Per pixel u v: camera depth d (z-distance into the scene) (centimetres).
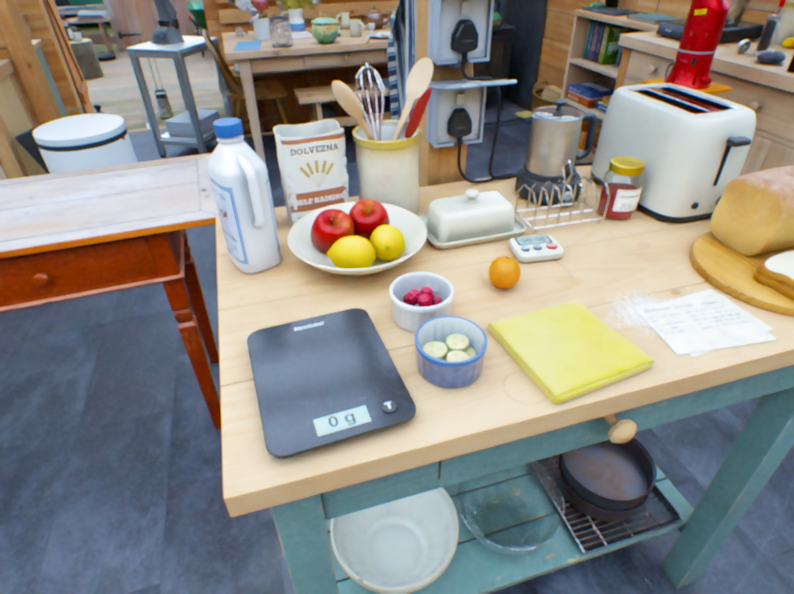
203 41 343.7
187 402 177.8
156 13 705.3
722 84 204.7
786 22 216.2
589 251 87.3
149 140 404.0
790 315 71.9
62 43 392.1
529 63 431.2
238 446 55.4
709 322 71.0
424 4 95.0
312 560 68.1
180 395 180.5
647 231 92.7
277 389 59.7
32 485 151.9
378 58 336.0
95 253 120.8
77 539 138.1
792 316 72.0
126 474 154.4
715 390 75.1
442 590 107.1
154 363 194.2
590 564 130.5
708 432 163.7
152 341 204.7
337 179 92.1
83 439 165.4
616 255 86.1
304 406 57.5
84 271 122.3
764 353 66.0
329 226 80.9
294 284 80.6
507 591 125.5
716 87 187.5
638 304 74.9
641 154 95.4
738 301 75.1
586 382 60.2
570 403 59.6
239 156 73.3
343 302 76.5
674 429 164.8
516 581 108.6
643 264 83.7
